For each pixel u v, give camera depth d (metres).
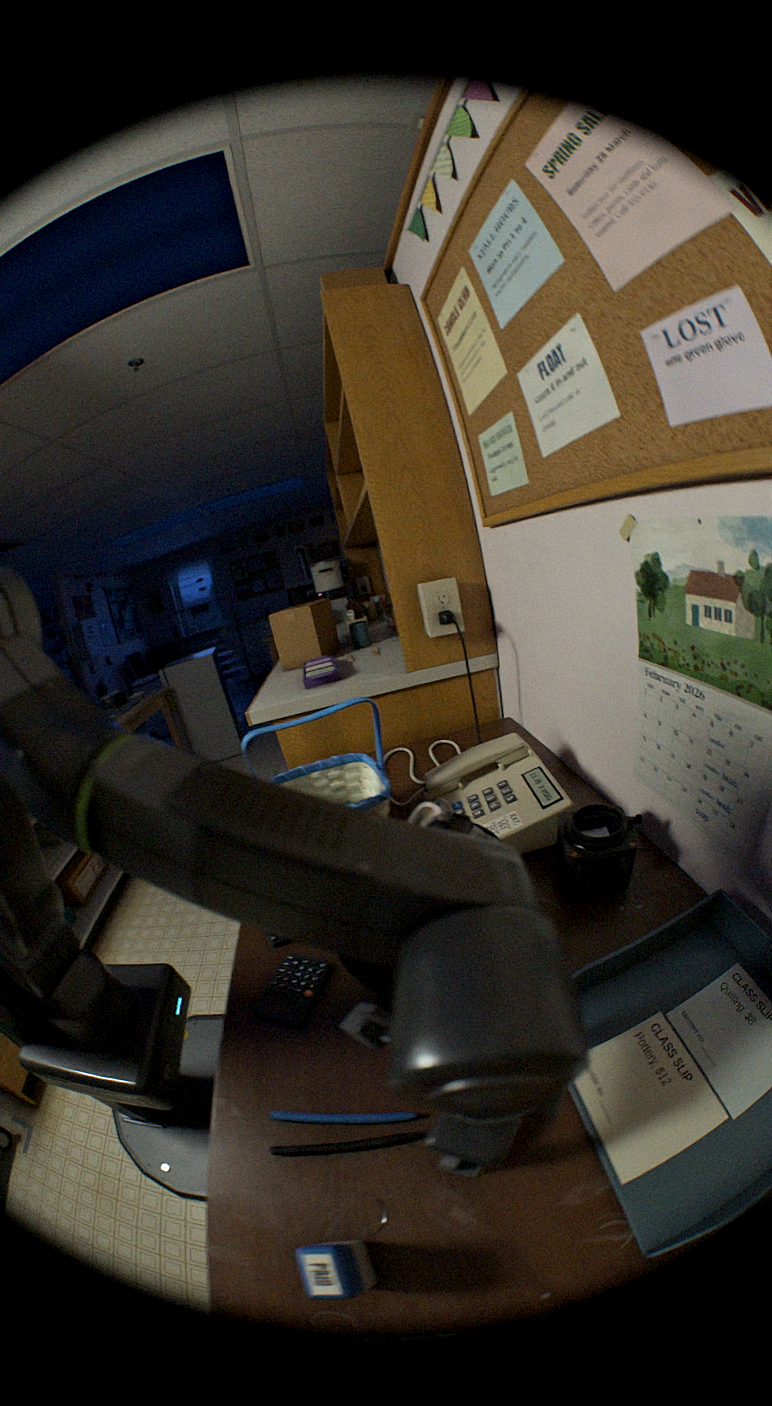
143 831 0.156
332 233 0.568
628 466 0.326
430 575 0.876
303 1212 0.117
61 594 3.612
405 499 0.815
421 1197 0.131
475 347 0.501
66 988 0.312
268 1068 0.274
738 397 0.153
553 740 0.758
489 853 0.183
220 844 0.152
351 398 0.722
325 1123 0.213
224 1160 0.163
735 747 0.293
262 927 0.169
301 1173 0.159
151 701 2.379
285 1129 0.206
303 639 1.231
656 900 0.367
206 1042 0.668
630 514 0.372
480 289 0.386
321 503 5.265
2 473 1.148
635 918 0.357
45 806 0.144
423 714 0.989
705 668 0.321
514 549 0.711
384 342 0.676
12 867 0.228
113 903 1.522
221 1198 0.119
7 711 0.141
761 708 0.252
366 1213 0.118
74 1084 0.254
